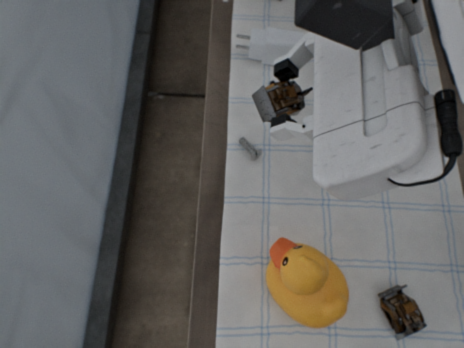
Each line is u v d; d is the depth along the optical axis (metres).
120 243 1.269
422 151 0.249
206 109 0.521
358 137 0.271
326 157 0.281
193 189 1.441
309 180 0.484
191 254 1.351
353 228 0.459
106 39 1.266
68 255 1.034
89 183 1.162
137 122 1.429
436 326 0.423
